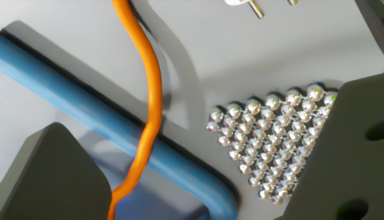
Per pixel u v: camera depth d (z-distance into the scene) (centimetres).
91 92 43.6
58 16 39.2
